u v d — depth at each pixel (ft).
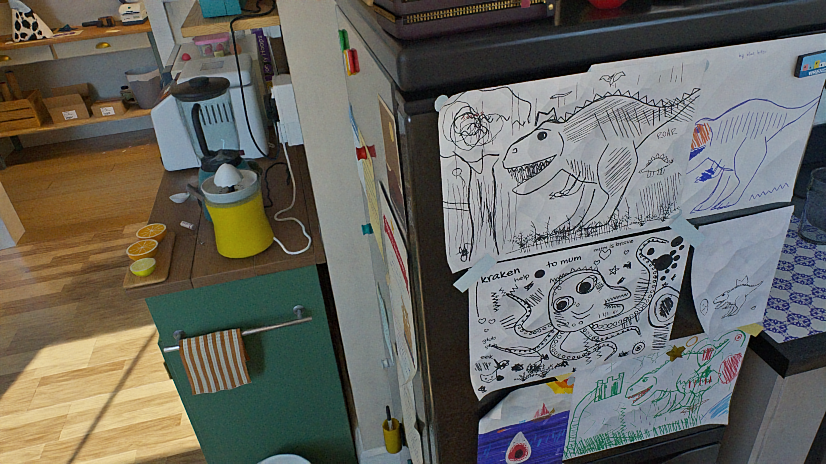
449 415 2.631
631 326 2.602
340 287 4.656
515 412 2.719
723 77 2.071
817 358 3.194
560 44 1.883
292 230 4.999
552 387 2.691
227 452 5.566
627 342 2.649
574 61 1.927
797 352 3.202
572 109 1.990
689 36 1.976
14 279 10.119
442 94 1.887
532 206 2.154
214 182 4.482
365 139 3.172
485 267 2.236
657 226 2.346
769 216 2.462
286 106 4.091
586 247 2.308
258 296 4.771
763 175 2.345
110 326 8.764
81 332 8.697
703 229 2.412
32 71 15.012
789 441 3.695
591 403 2.822
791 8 2.014
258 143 6.249
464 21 1.879
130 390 7.574
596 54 1.930
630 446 3.084
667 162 2.196
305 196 5.532
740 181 2.333
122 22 14.083
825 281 3.692
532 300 2.384
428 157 1.961
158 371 7.837
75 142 15.839
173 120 5.946
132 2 14.761
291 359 5.180
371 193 3.411
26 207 12.574
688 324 2.700
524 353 2.528
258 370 5.156
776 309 3.508
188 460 6.554
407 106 1.855
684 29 1.959
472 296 2.297
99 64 15.291
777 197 2.425
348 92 3.622
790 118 2.233
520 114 1.954
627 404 2.893
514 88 1.902
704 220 2.397
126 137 15.843
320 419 5.634
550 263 2.306
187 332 4.785
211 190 4.567
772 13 2.006
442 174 1.998
